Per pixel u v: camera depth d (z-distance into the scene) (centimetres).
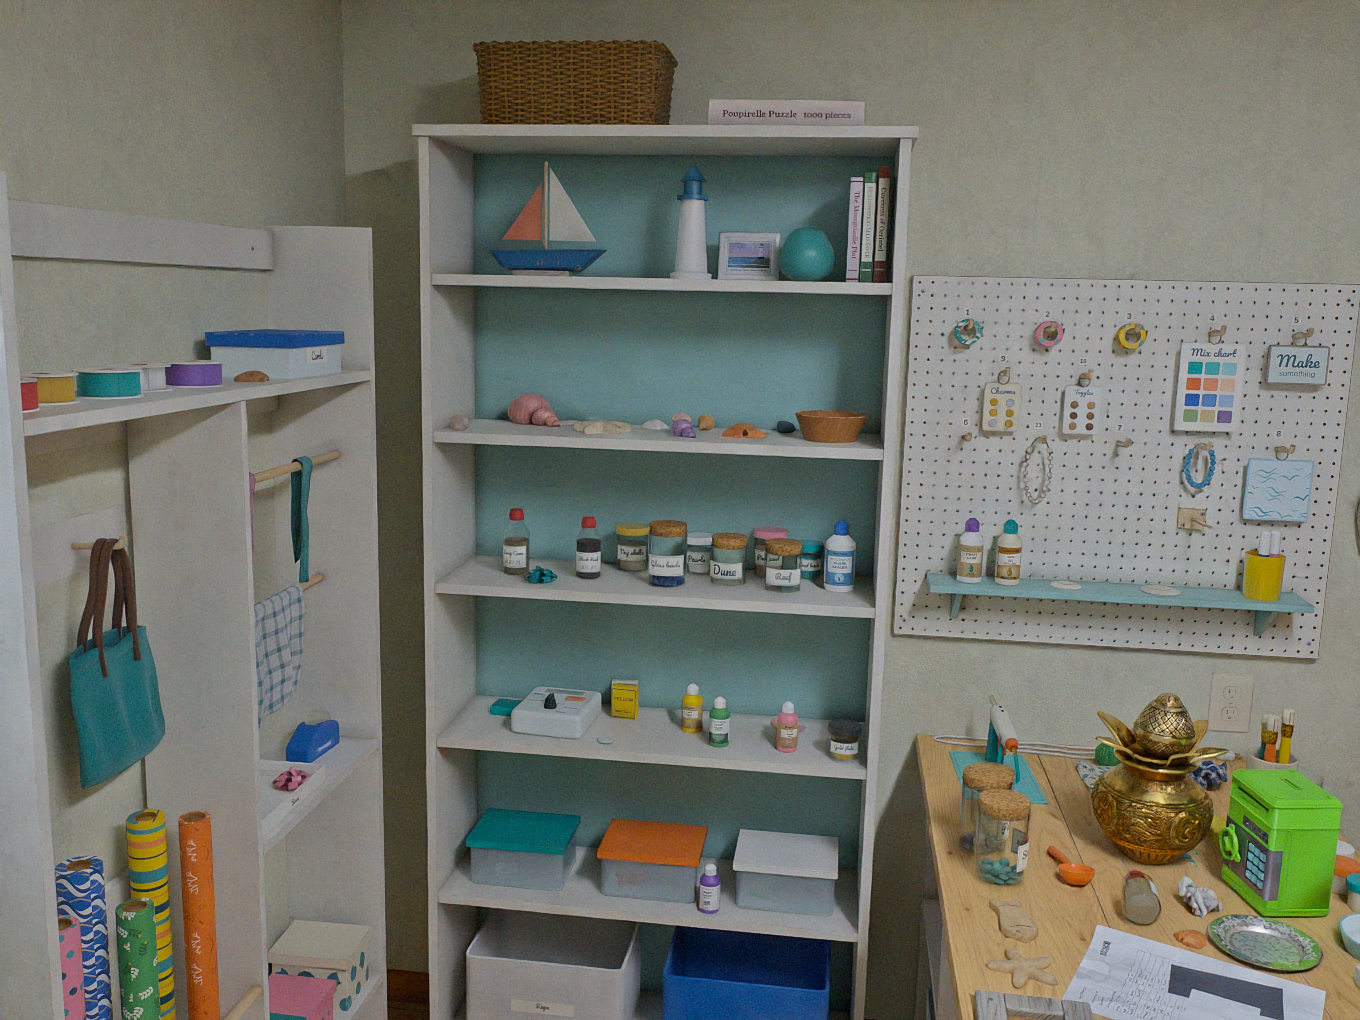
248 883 188.0
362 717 234.1
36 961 137.3
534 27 243.9
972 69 233.3
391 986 283.9
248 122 212.9
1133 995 159.6
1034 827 210.6
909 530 247.6
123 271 178.3
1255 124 227.6
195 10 194.3
